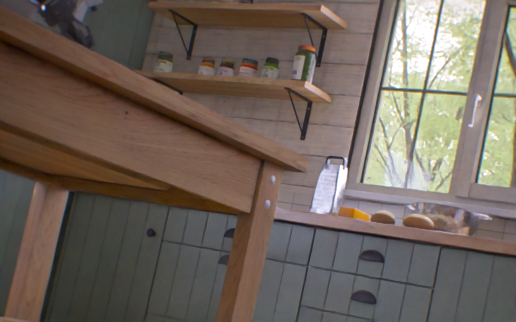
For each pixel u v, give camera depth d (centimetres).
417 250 361.9
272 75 462.7
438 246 358.2
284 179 466.2
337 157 406.0
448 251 355.9
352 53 460.9
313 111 465.5
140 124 210.8
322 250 381.2
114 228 434.2
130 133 208.6
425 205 387.7
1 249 424.8
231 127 227.7
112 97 203.1
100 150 202.1
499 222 409.7
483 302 345.9
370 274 369.3
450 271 354.1
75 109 195.2
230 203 239.5
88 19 486.8
